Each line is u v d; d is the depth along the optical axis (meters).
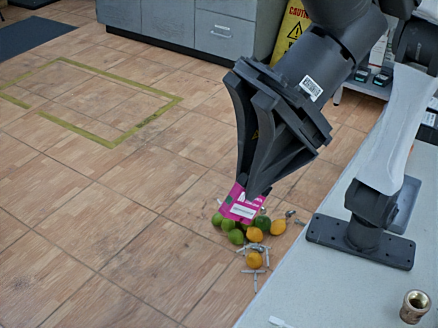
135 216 2.001
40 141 2.423
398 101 0.639
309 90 0.383
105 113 2.665
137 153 2.365
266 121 0.373
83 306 1.617
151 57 3.294
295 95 0.354
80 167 2.257
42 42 3.499
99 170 2.244
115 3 3.356
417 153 1.058
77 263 1.775
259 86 0.367
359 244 0.782
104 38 3.569
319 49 0.381
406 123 0.641
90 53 3.335
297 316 0.697
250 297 1.685
